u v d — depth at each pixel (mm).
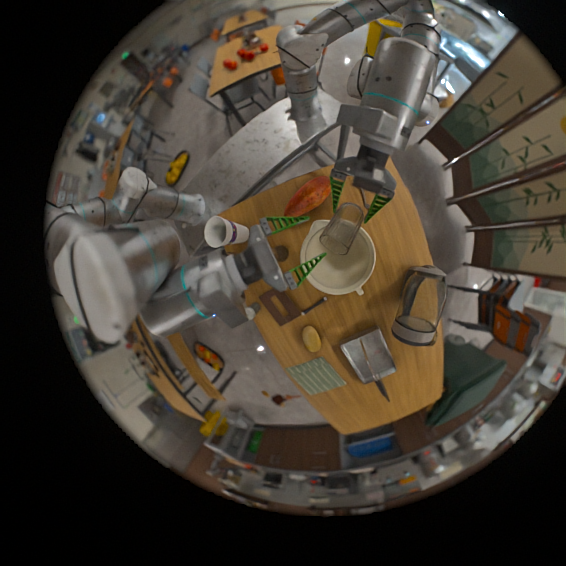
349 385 520
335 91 1358
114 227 56
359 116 182
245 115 1351
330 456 568
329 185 484
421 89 138
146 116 1423
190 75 1443
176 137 1358
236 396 1216
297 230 548
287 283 262
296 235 547
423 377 516
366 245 453
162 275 130
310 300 538
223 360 1223
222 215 551
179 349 821
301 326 534
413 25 99
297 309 528
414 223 547
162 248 136
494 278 879
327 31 177
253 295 539
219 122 1353
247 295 539
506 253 732
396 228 547
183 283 158
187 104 1387
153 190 311
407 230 546
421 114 245
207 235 391
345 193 552
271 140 607
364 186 210
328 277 501
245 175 601
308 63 279
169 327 134
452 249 1287
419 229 546
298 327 534
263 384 1234
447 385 575
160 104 1423
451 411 387
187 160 1293
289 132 608
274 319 536
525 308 1022
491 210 837
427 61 102
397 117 171
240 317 198
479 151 783
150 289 95
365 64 171
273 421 1193
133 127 573
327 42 218
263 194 553
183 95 1406
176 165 1262
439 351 523
